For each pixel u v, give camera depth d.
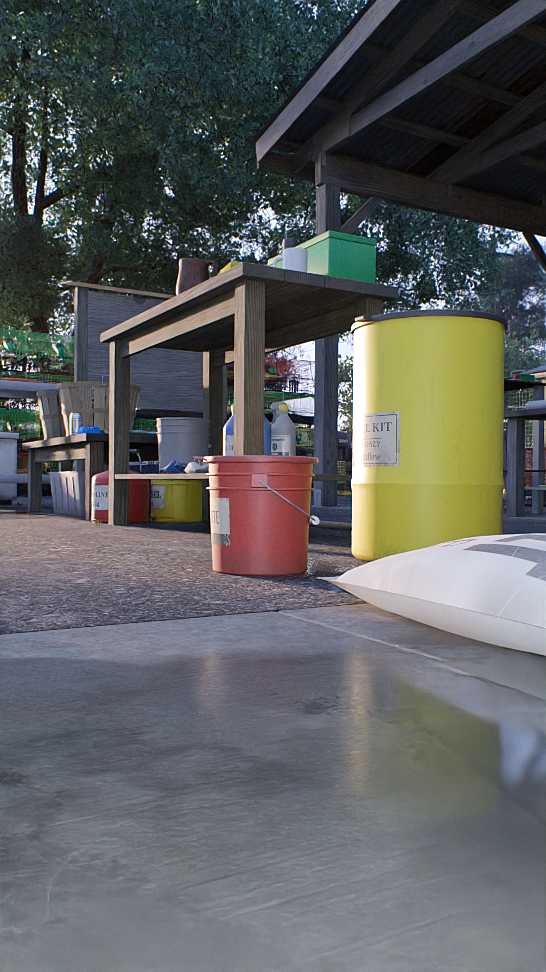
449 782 0.515
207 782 0.511
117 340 3.446
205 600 1.288
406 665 0.842
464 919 0.356
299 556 1.670
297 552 1.663
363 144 6.641
